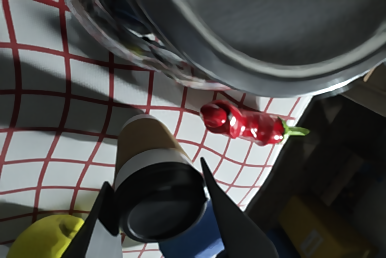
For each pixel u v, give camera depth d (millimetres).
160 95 236
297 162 1765
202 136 276
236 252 113
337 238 1611
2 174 229
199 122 266
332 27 74
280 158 1686
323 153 1802
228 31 65
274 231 2092
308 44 74
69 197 265
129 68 215
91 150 244
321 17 71
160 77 227
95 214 152
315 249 1696
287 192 1917
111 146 249
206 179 153
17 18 174
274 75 73
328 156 1839
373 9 75
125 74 216
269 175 1744
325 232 1657
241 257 111
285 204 1995
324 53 77
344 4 71
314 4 68
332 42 76
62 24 184
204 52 63
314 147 1736
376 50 80
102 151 249
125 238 324
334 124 1675
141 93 230
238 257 111
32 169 236
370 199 1889
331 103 1564
